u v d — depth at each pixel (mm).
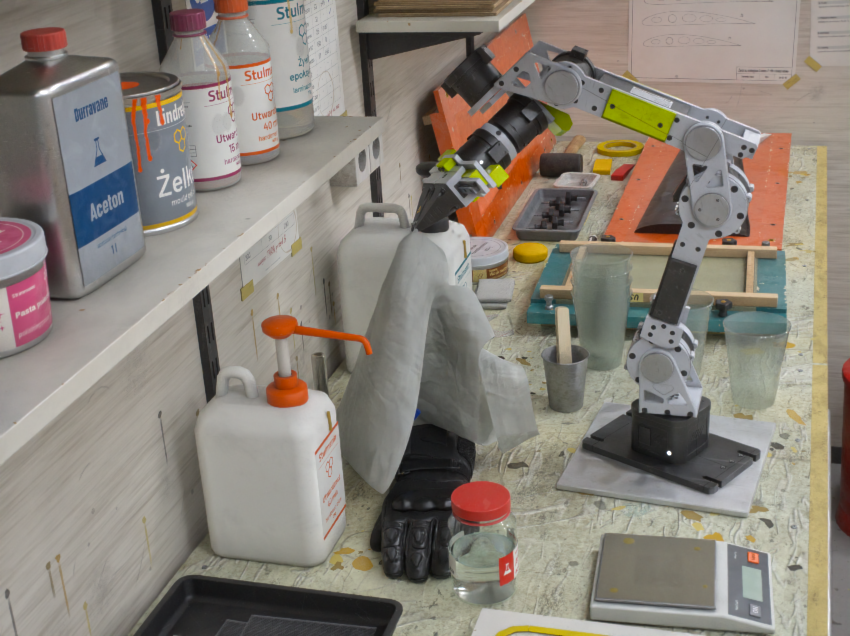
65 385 871
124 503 1472
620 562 1488
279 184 1270
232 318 1728
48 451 1314
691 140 1539
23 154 965
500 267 2402
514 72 1575
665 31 3118
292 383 1521
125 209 1056
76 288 1004
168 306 1008
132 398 1476
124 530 1475
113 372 1431
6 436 808
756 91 3113
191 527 1643
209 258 1082
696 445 1720
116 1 1393
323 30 1988
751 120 3144
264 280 1825
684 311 1705
